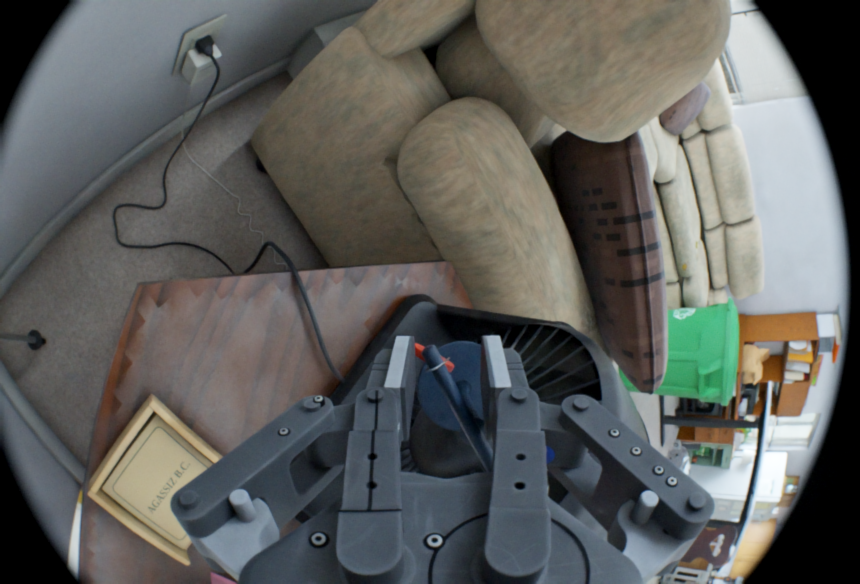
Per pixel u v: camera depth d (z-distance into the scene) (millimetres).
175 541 253
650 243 462
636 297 481
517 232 490
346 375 402
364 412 109
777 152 1775
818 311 2045
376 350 403
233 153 799
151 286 283
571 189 613
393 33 430
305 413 109
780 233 2089
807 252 1936
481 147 453
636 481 76
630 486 78
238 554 68
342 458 113
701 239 2578
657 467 76
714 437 2970
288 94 599
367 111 520
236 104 798
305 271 379
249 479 83
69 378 540
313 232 842
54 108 257
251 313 342
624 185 460
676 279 2161
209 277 327
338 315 400
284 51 746
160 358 284
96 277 597
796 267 2089
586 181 532
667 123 1647
